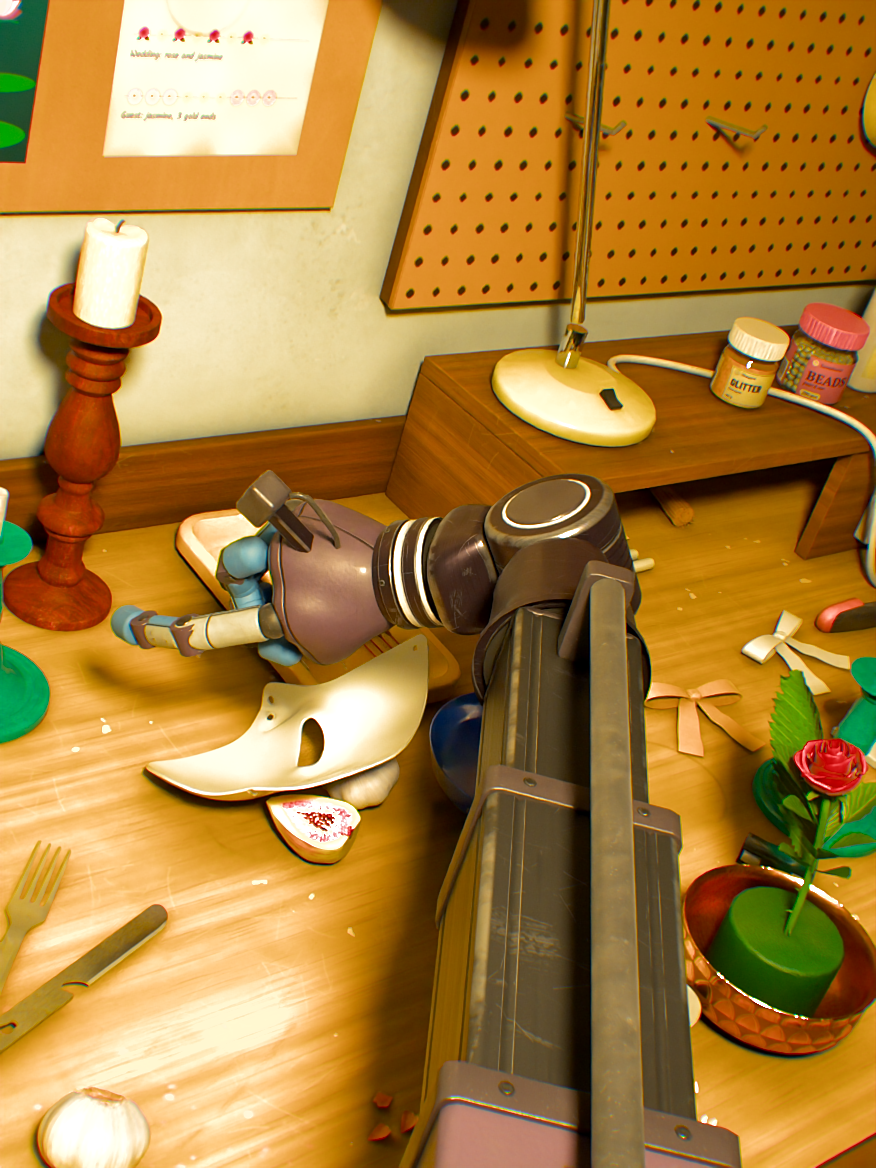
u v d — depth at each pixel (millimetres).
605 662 647
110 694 1090
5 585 1146
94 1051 850
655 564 1425
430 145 1212
